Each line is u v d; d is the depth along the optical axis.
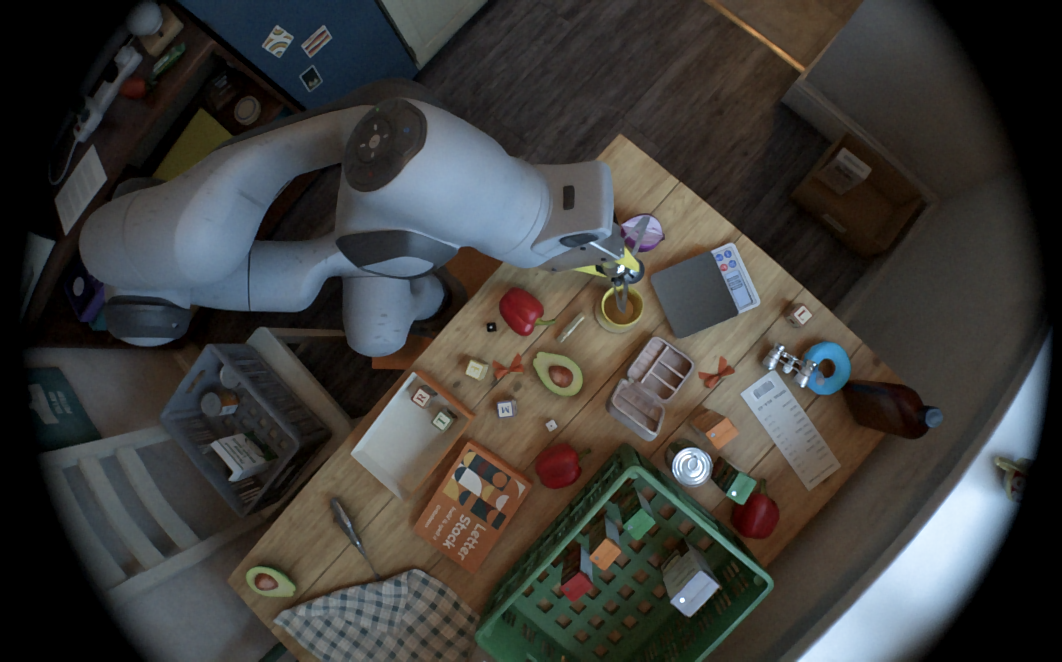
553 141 1.649
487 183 0.318
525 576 0.708
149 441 1.132
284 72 1.206
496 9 1.703
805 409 0.814
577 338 0.868
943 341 0.873
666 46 1.618
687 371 0.828
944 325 0.907
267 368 1.222
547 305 0.878
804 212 1.534
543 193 0.368
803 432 0.811
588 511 0.686
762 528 0.750
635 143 1.614
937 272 1.084
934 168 1.266
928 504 0.578
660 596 0.826
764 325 0.829
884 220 1.494
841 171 1.407
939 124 1.126
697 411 0.836
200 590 1.009
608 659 0.819
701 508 0.804
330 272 0.697
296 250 0.661
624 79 1.630
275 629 0.913
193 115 1.328
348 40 1.297
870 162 1.416
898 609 0.557
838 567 0.692
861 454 0.796
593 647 0.824
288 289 0.649
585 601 0.830
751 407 0.824
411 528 0.888
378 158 0.287
